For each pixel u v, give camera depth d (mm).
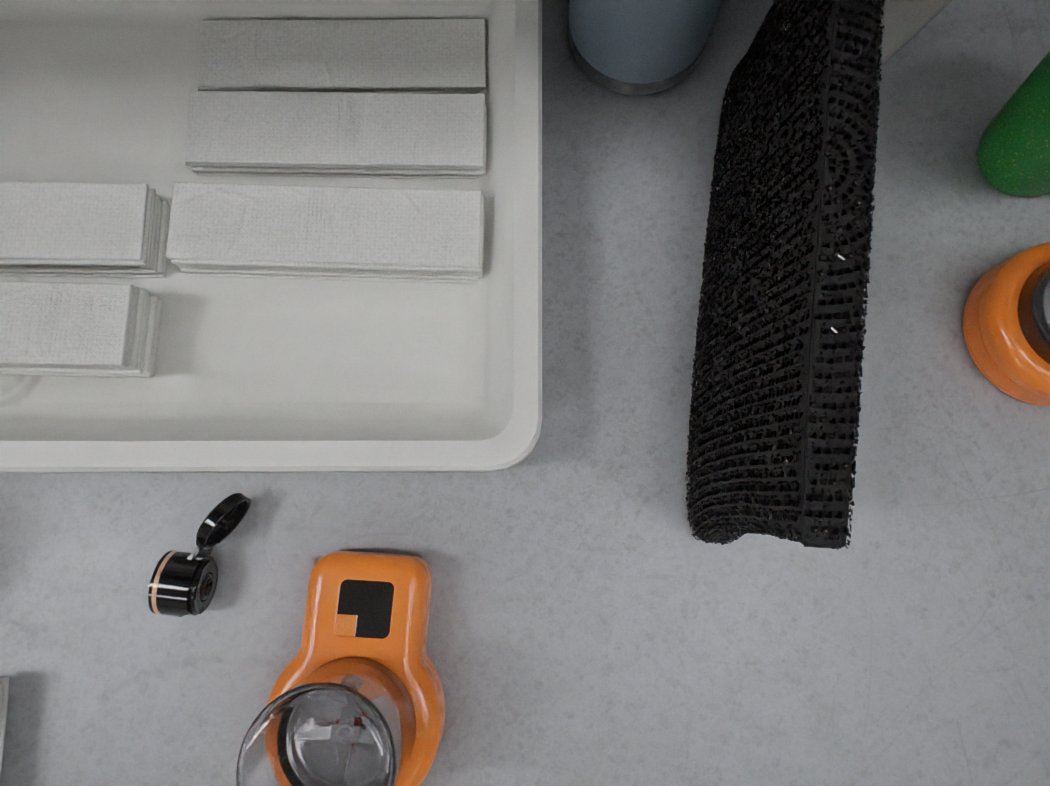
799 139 293
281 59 429
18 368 392
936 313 417
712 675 384
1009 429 405
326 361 408
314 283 416
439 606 390
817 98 286
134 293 383
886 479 401
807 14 305
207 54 430
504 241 385
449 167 412
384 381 406
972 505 399
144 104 434
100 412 400
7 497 401
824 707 381
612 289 420
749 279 321
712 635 387
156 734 380
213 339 410
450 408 402
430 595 387
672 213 428
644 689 383
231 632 389
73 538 397
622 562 394
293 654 387
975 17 447
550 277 421
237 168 418
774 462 275
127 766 378
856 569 393
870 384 410
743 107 377
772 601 390
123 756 379
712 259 385
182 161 428
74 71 438
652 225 426
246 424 387
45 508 400
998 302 388
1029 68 441
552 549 395
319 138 411
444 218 394
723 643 387
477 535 396
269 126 413
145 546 396
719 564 394
